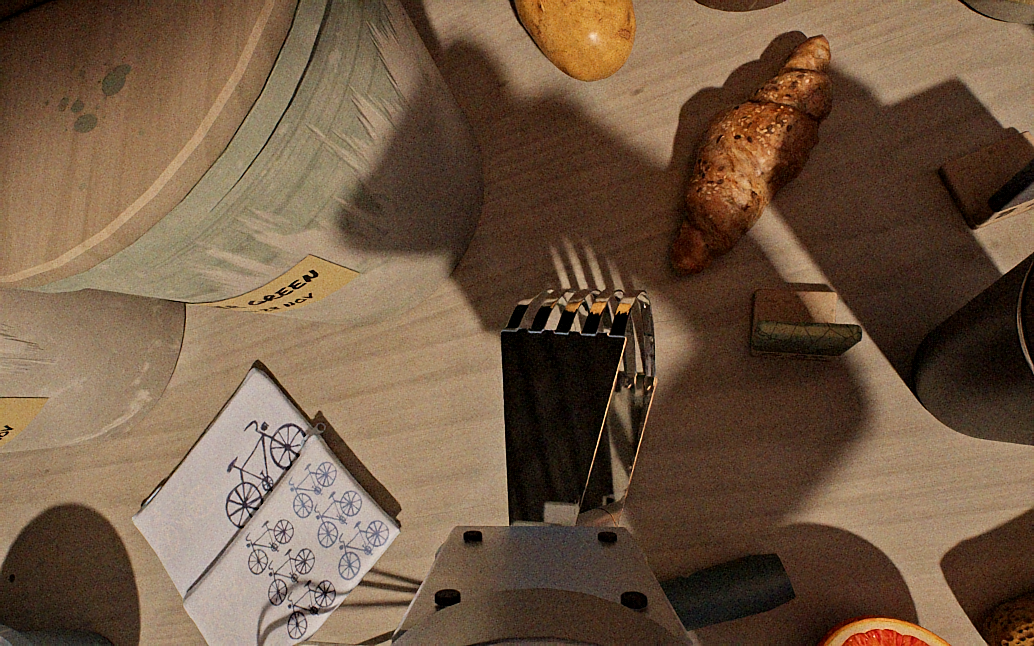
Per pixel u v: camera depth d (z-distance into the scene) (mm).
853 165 355
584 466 247
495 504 401
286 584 433
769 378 353
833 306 339
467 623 89
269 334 495
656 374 377
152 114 212
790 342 290
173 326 516
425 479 423
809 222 359
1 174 239
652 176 398
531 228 424
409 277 396
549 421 256
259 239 269
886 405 329
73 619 523
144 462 522
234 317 512
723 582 319
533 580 147
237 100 205
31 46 246
